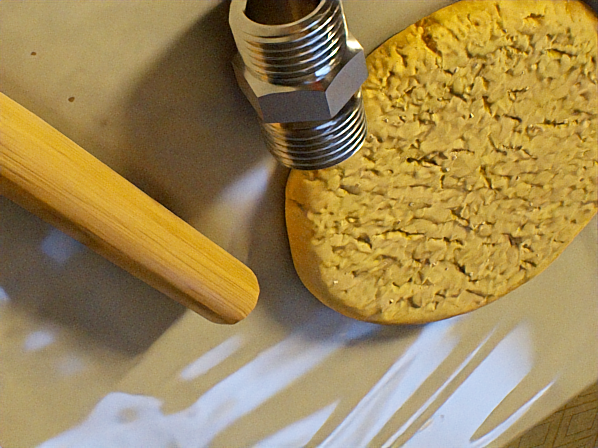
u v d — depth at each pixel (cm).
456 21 29.5
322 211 30.9
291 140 28.2
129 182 28.8
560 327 38.3
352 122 28.1
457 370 37.7
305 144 28.1
